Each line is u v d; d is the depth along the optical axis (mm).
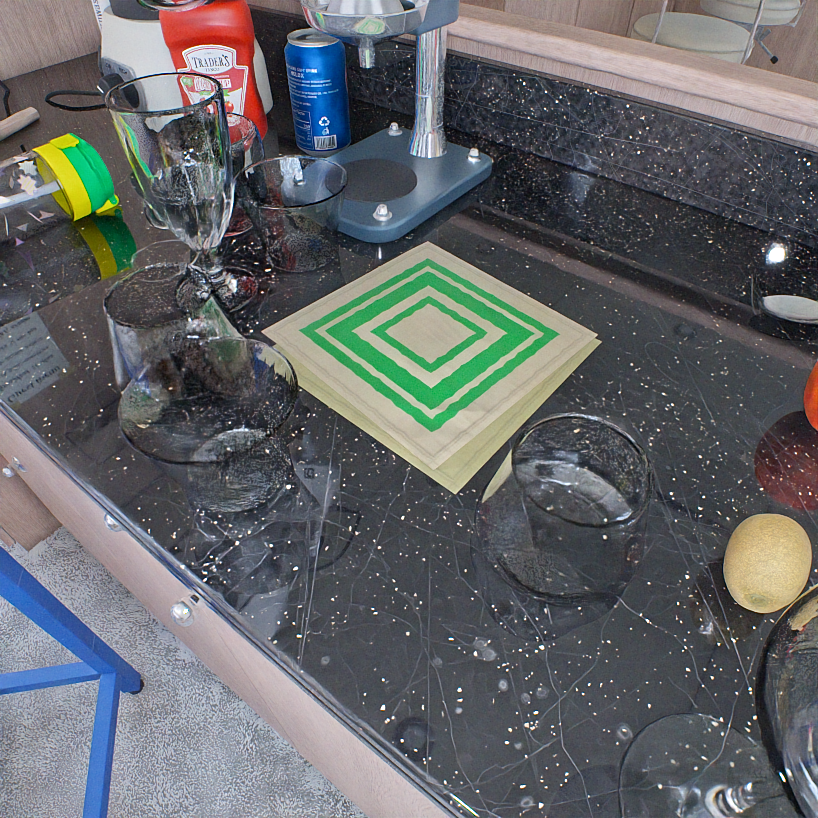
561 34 572
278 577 313
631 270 513
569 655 287
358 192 561
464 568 318
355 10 447
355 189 565
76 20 882
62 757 1018
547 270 511
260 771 1014
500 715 268
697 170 568
